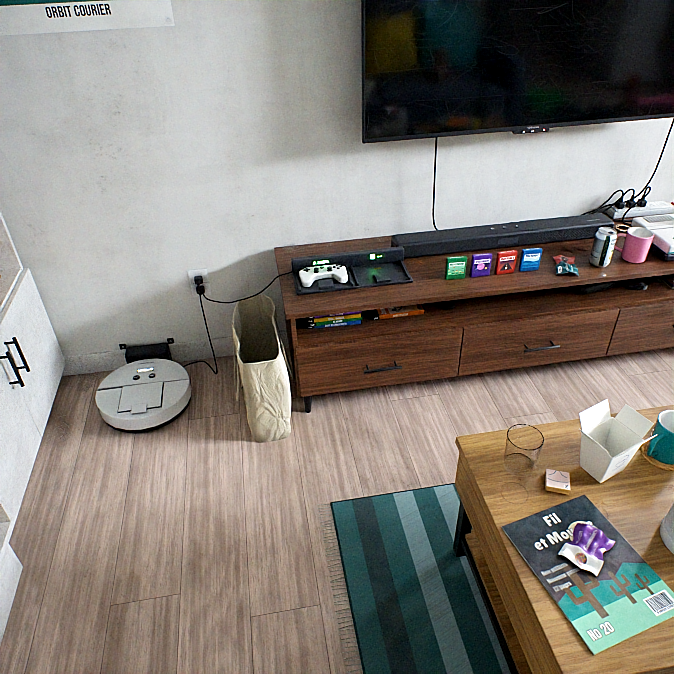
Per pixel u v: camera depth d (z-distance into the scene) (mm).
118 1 1627
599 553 1146
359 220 2147
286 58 1787
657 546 1172
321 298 1859
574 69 1820
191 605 1554
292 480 1877
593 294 2093
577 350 2116
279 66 1796
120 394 2094
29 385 1892
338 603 1548
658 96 1918
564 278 1916
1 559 1449
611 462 1238
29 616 1542
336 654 1445
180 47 1721
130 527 1752
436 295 1856
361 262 1980
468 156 2072
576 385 2198
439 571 1607
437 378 2081
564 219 2118
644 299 2059
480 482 1310
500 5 1676
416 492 1819
